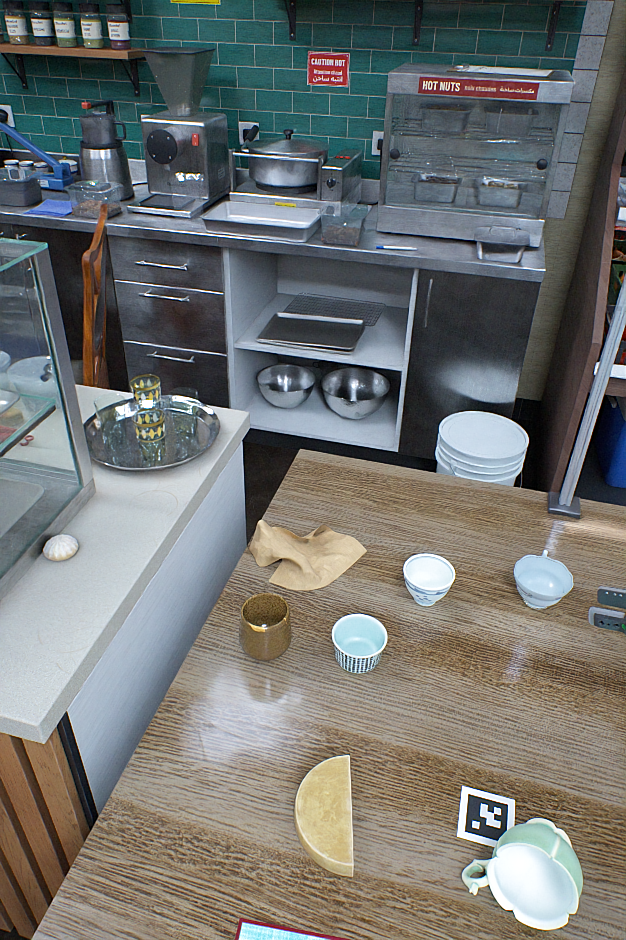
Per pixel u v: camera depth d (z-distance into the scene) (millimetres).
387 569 1198
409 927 741
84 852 797
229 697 975
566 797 865
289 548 1166
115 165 2615
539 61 2378
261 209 2502
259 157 2431
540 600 1092
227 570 1418
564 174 2552
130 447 1265
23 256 872
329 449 2848
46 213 2518
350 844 782
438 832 825
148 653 1078
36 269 906
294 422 2852
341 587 1160
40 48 2595
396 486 1400
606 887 779
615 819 844
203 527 1230
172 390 2814
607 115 2421
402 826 830
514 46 2373
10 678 843
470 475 2279
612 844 819
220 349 2645
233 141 2795
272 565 1200
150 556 1029
